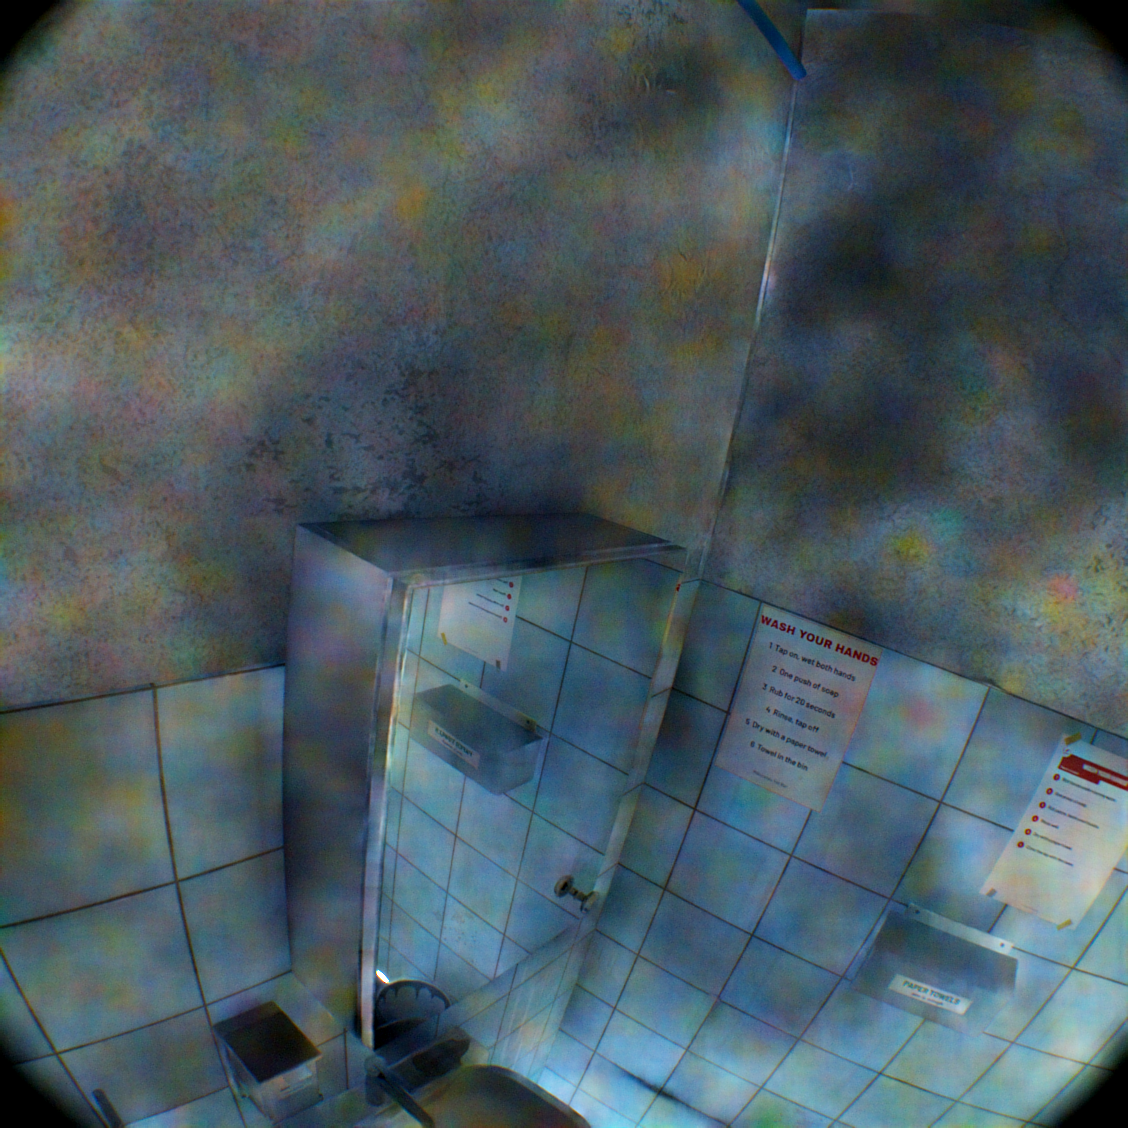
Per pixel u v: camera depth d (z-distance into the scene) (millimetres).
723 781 1128
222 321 405
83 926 400
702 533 1103
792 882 1051
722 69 758
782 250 1001
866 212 905
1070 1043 688
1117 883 690
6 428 301
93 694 394
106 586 390
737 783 1112
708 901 1153
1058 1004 722
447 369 585
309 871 547
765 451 1056
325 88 388
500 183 554
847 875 990
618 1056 1306
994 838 836
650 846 1225
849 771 990
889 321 911
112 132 284
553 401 712
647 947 1241
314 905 552
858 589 979
